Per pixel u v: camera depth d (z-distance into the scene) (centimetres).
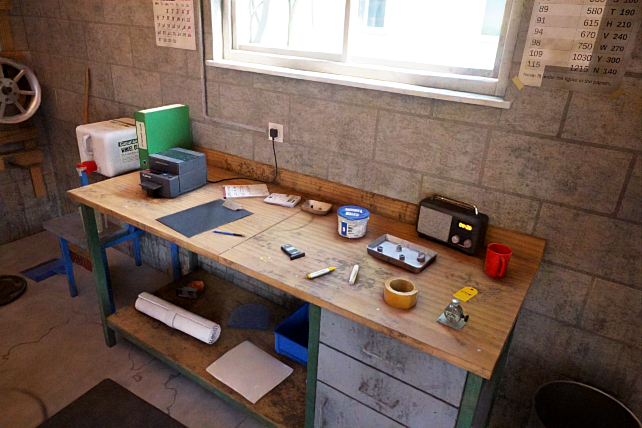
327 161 207.6
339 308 135.8
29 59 319.2
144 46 250.8
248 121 226.2
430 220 173.8
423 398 134.1
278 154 222.3
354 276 149.0
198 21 220.4
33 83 303.5
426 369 130.0
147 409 207.2
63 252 269.4
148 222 181.0
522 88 153.5
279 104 212.3
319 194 213.1
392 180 191.9
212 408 210.2
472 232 163.7
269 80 210.9
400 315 133.2
